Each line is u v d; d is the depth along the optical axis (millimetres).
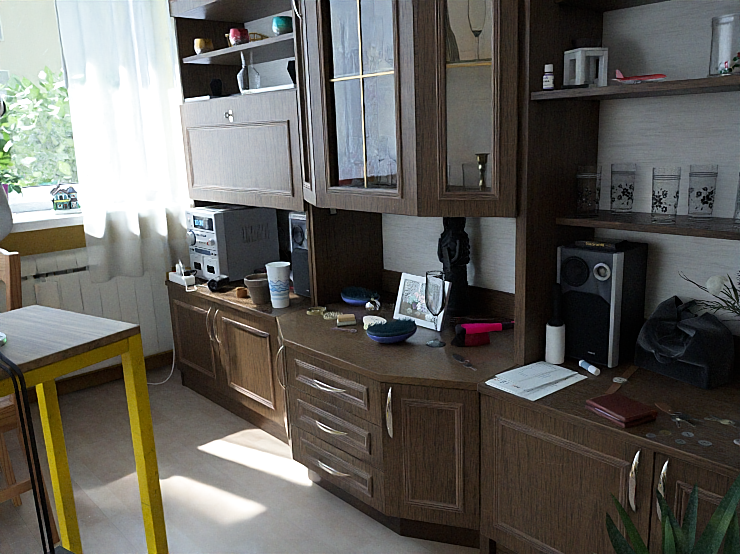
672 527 1086
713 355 1478
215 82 2678
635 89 1340
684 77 1572
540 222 1632
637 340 1627
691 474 1223
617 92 1370
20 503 2042
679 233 1449
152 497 1271
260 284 2346
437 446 1659
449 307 2148
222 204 2975
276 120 2262
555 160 1637
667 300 1636
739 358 1585
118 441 2453
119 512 1984
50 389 1410
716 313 1617
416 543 1779
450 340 1899
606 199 1780
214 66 2850
